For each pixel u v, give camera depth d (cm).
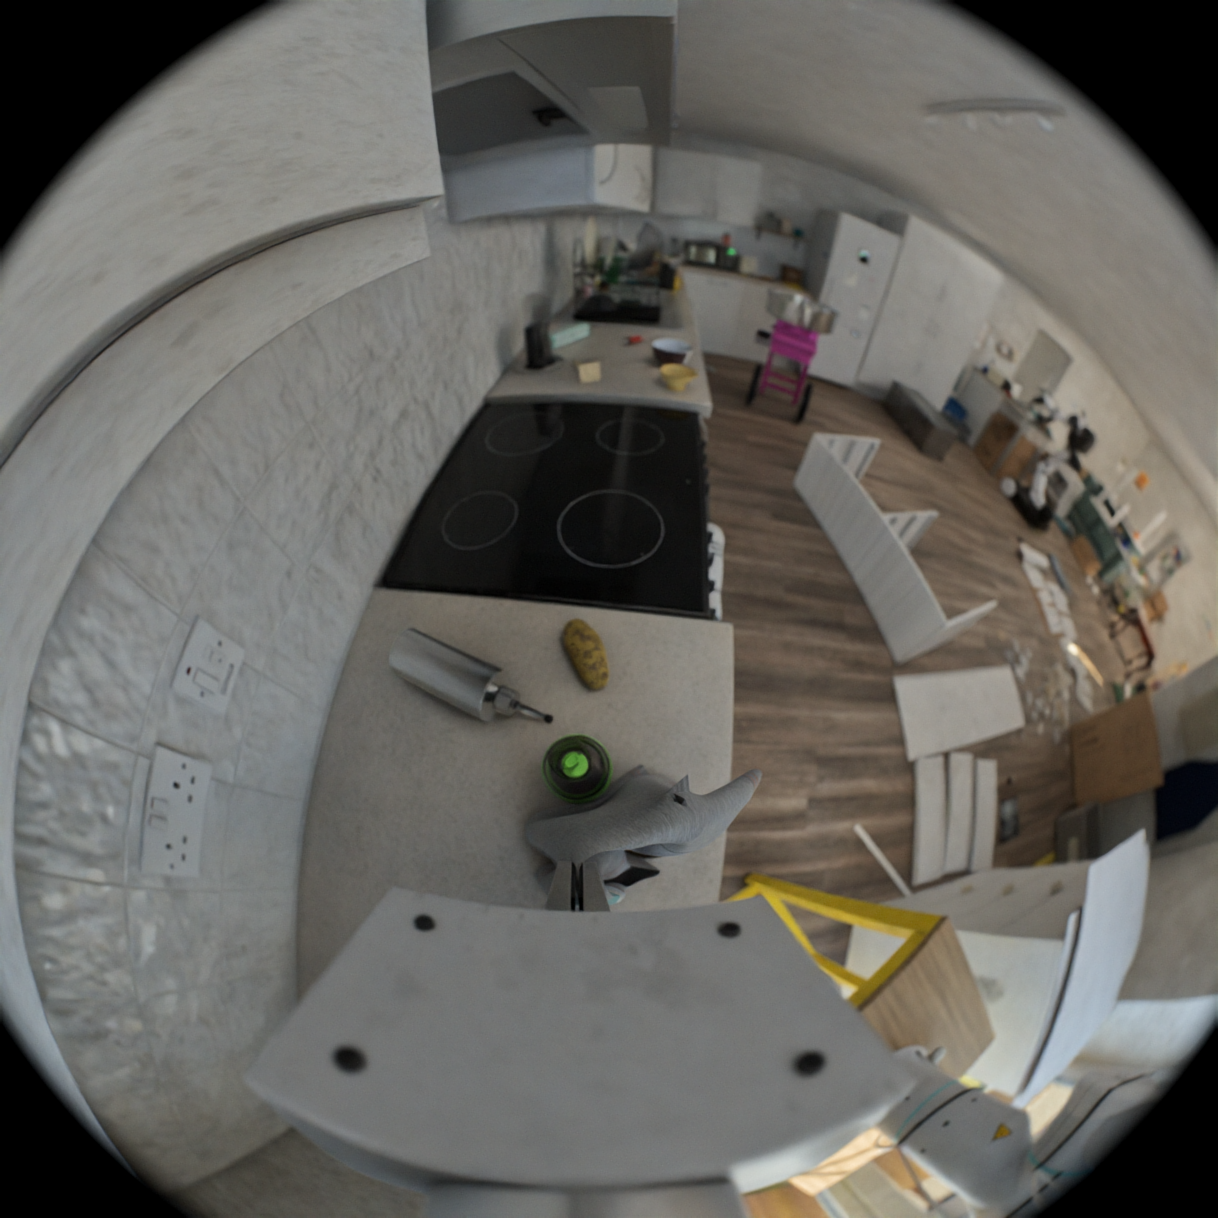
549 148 25.8
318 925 32.2
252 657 32.4
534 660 51.9
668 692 49.9
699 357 98.6
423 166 7.2
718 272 209.8
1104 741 83.7
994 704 134.0
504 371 93.7
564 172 32.1
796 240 187.2
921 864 102.3
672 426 79.6
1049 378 164.3
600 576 59.9
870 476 212.4
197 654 23.0
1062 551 205.5
